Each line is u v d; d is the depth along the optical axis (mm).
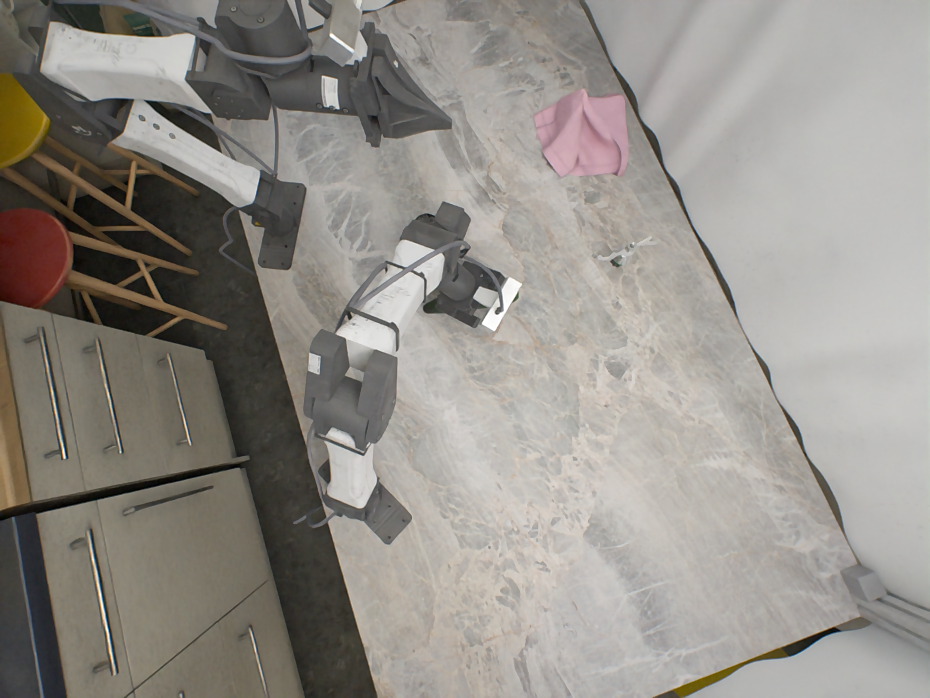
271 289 851
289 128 913
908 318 524
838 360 643
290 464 1614
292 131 911
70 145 1571
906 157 473
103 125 534
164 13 447
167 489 1109
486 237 855
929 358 518
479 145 891
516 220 860
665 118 834
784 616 720
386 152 895
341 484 577
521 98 907
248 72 421
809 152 572
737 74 635
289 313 841
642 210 854
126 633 864
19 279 1083
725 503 754
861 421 641
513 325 822
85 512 870
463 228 638
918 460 572
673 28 734
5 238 1104
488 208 866
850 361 624
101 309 1747
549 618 731
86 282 1166
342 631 1507
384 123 478
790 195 625
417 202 873
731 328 807
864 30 467
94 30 1912
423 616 738
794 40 544
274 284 853
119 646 840
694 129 756
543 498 765
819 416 712
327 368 422
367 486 616
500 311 605
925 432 557
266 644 1276
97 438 981
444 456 784
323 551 1556
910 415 564
